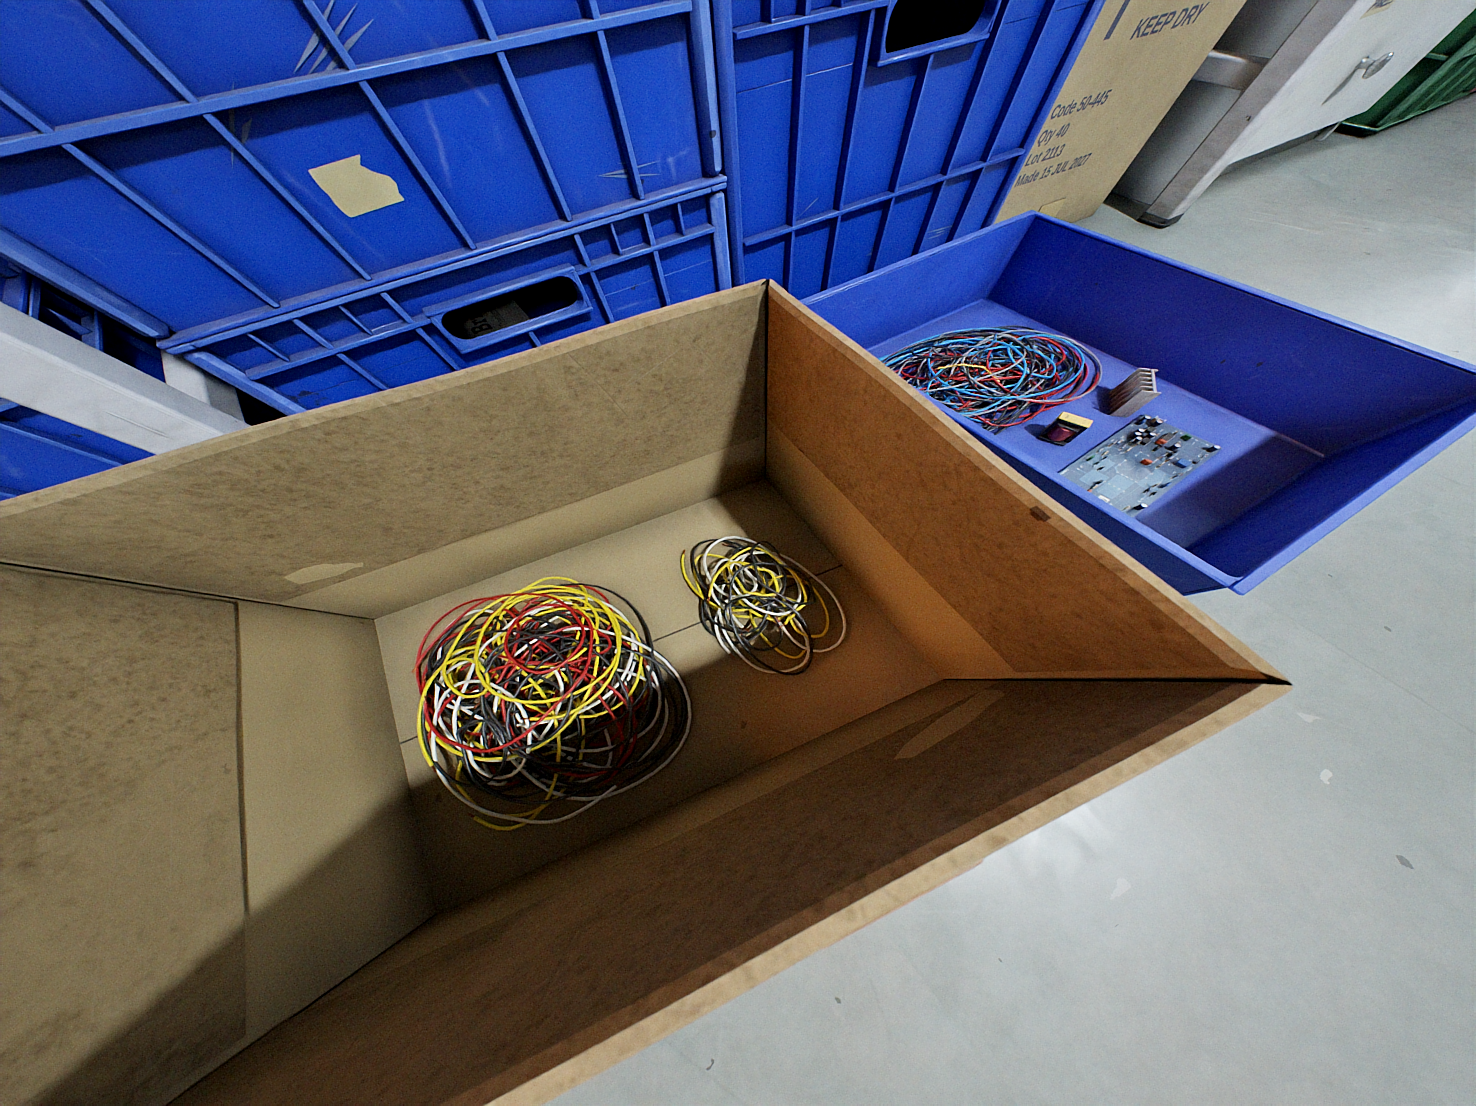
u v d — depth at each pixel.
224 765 0.219
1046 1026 0.239
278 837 0.223
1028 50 0.364
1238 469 0.408
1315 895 0.259
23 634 0.184
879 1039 0.240
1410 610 0.339
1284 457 0.412
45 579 0.200
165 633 0.230
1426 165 0.671
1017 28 0.347
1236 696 0.113
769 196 0.370
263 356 0.275
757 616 0.356
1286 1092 0.223
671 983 0.094
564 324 0.355
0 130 0.170
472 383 0.202
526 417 0.234
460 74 0.213
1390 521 0.377
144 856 0.178
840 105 0.334
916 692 0.319
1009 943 0.256
